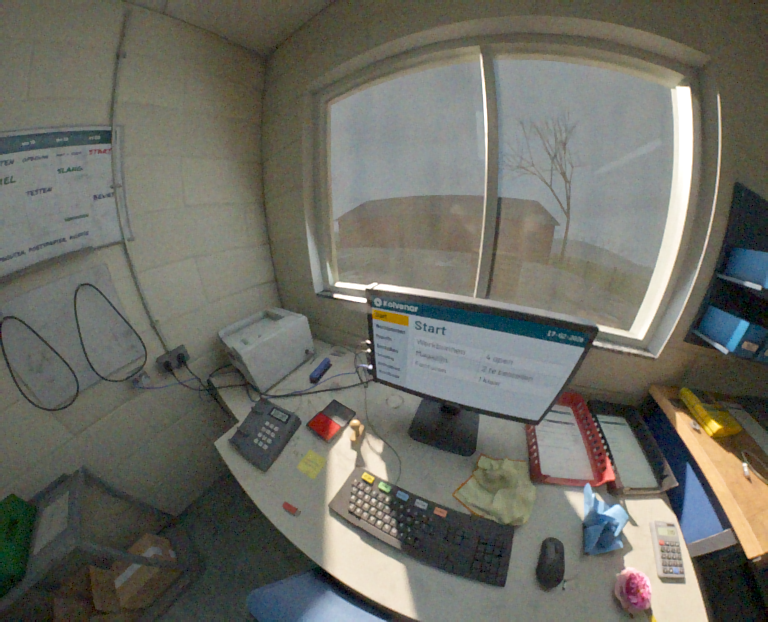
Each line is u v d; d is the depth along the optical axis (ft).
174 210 1.371
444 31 0.660
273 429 1.425
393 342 1.513
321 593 0.374
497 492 0.967
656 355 0.941
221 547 1.023
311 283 2.921
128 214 0.808
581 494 0.727
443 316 1.218
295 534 0.713
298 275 2.990
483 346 1.168
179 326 1.769
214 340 2.343
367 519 0.868
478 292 2.030
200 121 1.113
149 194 0.982
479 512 0.864
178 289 1.698
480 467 1.204
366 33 0.820
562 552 0.389
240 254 2.559
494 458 1.281
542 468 1.059
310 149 2.042
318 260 2.870
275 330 2.264
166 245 1.410
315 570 0.600
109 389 0.750
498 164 1.357
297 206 2.385
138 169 0.723
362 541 0.742
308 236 2.555
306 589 0.361
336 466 1.287
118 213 0.687
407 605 0.350
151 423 1.234
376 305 1.434
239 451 1.184
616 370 1.269
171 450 1.430
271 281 3.301
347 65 1.165
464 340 1.217
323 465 1.278
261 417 1.517
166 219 1.309
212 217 1.929
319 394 2.078
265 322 2.754
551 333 0.913
